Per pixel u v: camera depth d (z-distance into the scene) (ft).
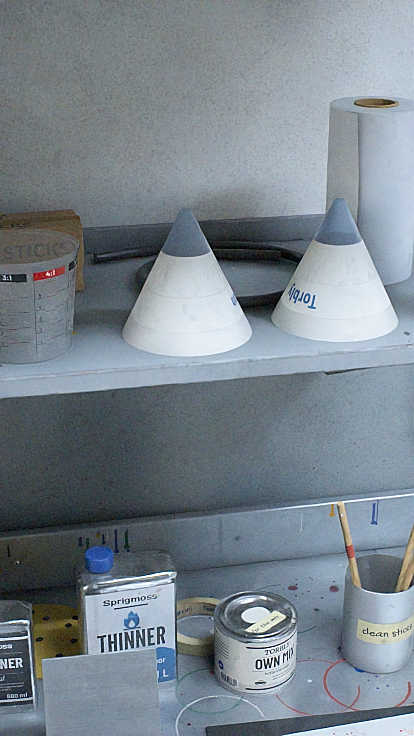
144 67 4.289
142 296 3.618
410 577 4.269
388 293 4.041
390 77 4.494
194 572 5.102
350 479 5.203
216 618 4.357
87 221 4.480
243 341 3.611
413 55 4.477
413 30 4.438
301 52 4.385
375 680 4.412
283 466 5.104
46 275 3.341
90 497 4.971
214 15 4.265
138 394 4.821
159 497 5.040
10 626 4.086
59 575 4.981
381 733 4.077
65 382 3.411
